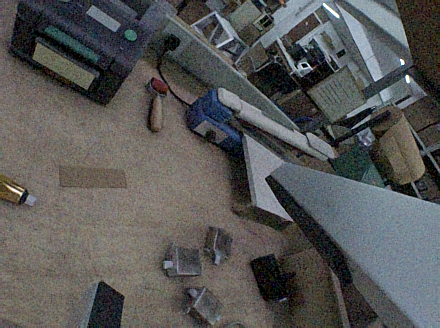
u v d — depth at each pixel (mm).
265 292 487
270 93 4119
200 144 597
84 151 357
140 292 317
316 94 807
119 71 360
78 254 282
